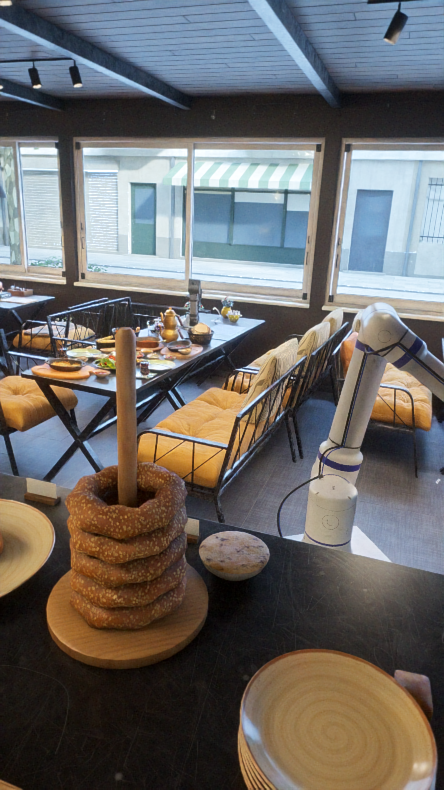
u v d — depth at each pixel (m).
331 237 5.077
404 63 3.624
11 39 3.473
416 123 4.528
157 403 4.282
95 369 3.258
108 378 3.215
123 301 5.867
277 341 5.490
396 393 4.029
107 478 0.654
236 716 0.544
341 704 0.513
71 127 5.541
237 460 3.060
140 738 0.517
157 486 0.652
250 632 0.652
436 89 4.328
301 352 3.883
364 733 0.486
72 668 0.591
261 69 3.938
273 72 4.009
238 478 3.653
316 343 3.865
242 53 3.552
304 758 0.462
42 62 4.020
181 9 2.805
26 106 5.636
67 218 5.863
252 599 0.707
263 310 5.442
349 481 1.891
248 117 4.950
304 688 0.529
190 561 0.777
